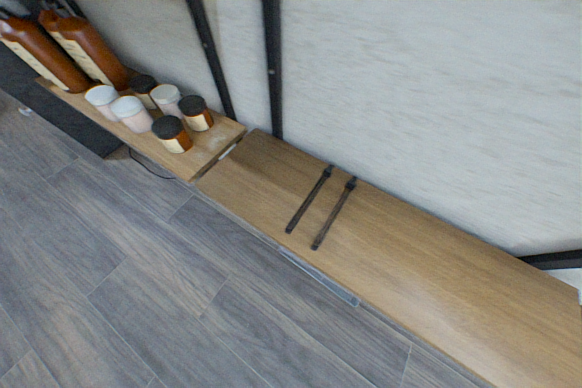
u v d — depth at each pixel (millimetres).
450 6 200
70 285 728
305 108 417
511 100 228
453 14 203
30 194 914
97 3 551
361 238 397
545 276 368
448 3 199
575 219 288
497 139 266
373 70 286
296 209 426
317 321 689
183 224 856
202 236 832
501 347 312
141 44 587
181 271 761
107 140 1001
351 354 645
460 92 249
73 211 876
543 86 206
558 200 281
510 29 190
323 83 348
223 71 473
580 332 325
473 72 228
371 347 655
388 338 669
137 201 907
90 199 907
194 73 548
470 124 270
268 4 280
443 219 441
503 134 258
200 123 536
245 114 563
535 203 302
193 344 649
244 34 361
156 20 467
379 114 333
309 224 410
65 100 626
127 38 606
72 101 617
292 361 633
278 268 774
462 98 253
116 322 675
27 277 739
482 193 339
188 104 508
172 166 499
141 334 660
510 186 304
